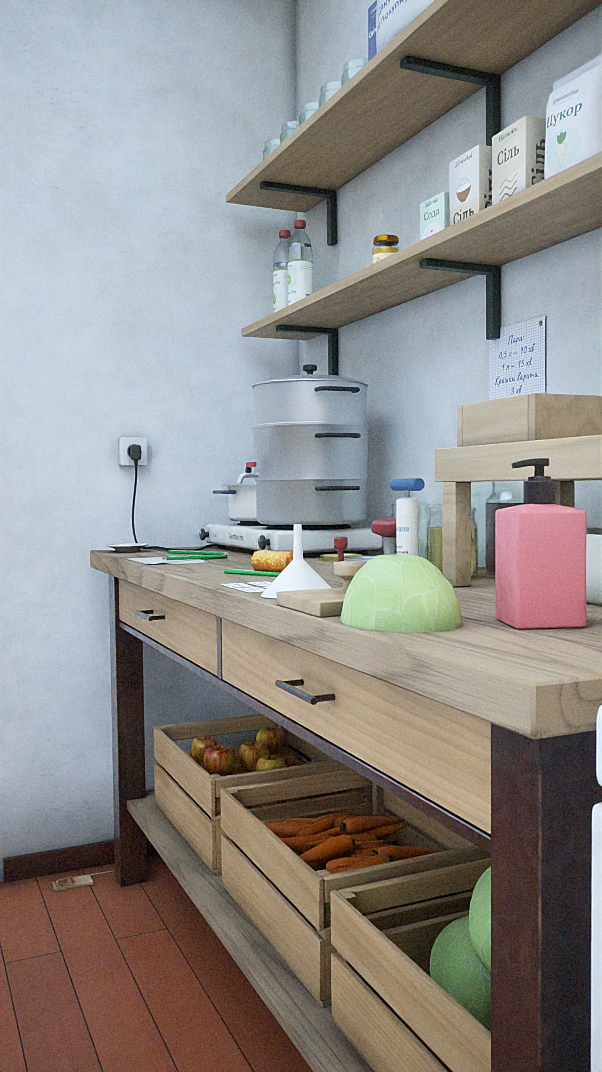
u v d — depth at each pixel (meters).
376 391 2.193
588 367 1.515
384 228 2.133
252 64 2.522
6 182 2.270
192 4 2.446
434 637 0.904
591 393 1.510
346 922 1.266
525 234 1.510
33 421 2.320
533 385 1.643
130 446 2.383
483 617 1.041
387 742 1.002
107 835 2.442
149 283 2.428
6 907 2.183
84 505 2.381
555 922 0.757
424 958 1.368
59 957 1.946
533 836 0.754
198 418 2.499
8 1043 1.643
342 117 1.892
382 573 0.964
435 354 1.946
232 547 2.384
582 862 0.766
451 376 1.892
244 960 1.502
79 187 2.344
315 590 1.179
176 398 2.472
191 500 2.501
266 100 2.543
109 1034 1.667
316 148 2.062
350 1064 1.227
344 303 2.053
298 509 1.960
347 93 1.778
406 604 0.943
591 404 1.265
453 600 0.965
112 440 2.405
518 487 1.697
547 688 0.693
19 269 2.291
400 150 2.056
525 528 0.941
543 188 1.305
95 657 2.409
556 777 0.751
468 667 0.766
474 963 1.223
